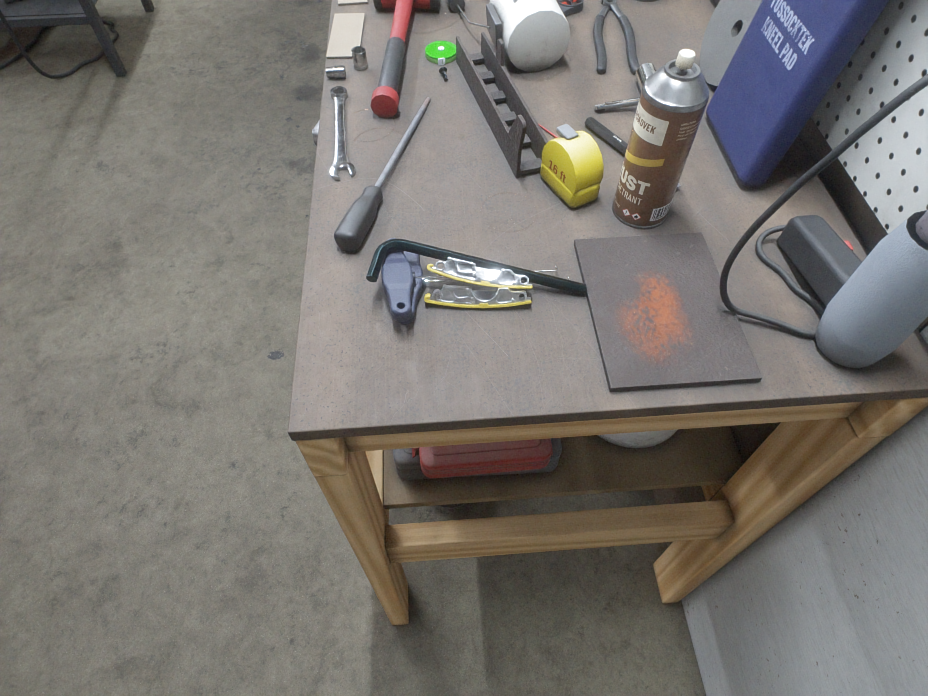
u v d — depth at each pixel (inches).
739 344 24.23
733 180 30.32
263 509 58.91
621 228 28.42
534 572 55.44
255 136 92.18
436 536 38.41
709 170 30.76
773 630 38.25
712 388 23.44
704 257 26.93
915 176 23.54
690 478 39.81
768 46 27.60
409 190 29.98
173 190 85.28
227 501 59.39
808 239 25.31
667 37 38.03
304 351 24.50
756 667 40.75
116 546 56.93
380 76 33.64
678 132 24.08
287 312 72.77
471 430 25.63
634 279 26.21
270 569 55.68
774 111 27.10
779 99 26.78
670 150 24.77
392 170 30.85
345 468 25.55
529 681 50.44
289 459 61.90
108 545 56.98
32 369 68.25
